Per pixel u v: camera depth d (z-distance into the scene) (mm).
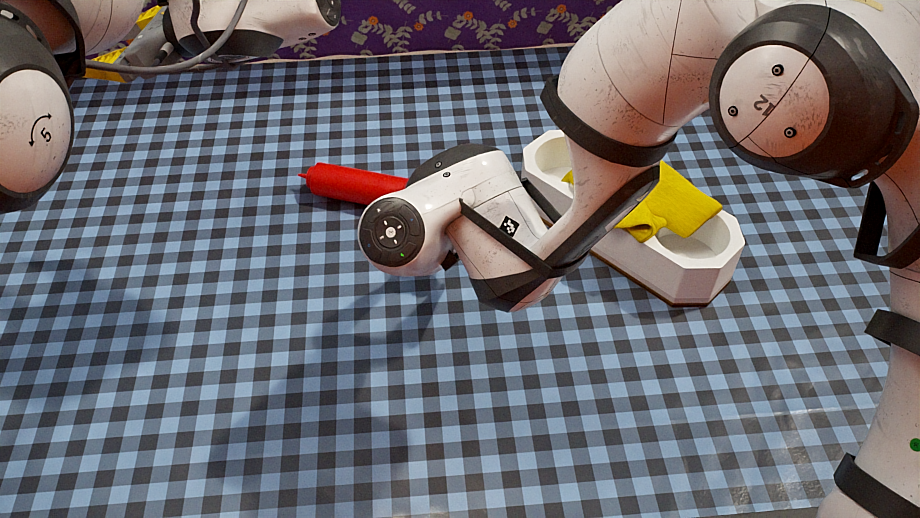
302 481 974
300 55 1582
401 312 1151
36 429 1025
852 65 439
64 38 528
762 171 1352
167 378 1077
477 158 797
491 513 944
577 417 1032
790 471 978
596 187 669
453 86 1524
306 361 1094
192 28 706
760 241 1242
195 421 1032
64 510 951
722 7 536
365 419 1032
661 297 1158
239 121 1455
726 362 1088
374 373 1080
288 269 1209
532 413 1036
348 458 994
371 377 1076
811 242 1239
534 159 1244
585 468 983
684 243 1211
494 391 1059
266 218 1284
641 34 573
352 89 1520
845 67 439
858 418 1028
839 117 445
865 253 533
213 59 796
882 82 443
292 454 999
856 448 999
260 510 949
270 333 1127
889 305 1153
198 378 1077
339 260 1221
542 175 1219
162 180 1348
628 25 583
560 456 994
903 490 503
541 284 780
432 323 1137
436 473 980
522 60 1581
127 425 1028
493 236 774
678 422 1026
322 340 1118
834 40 441
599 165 654
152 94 1513
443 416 1034
